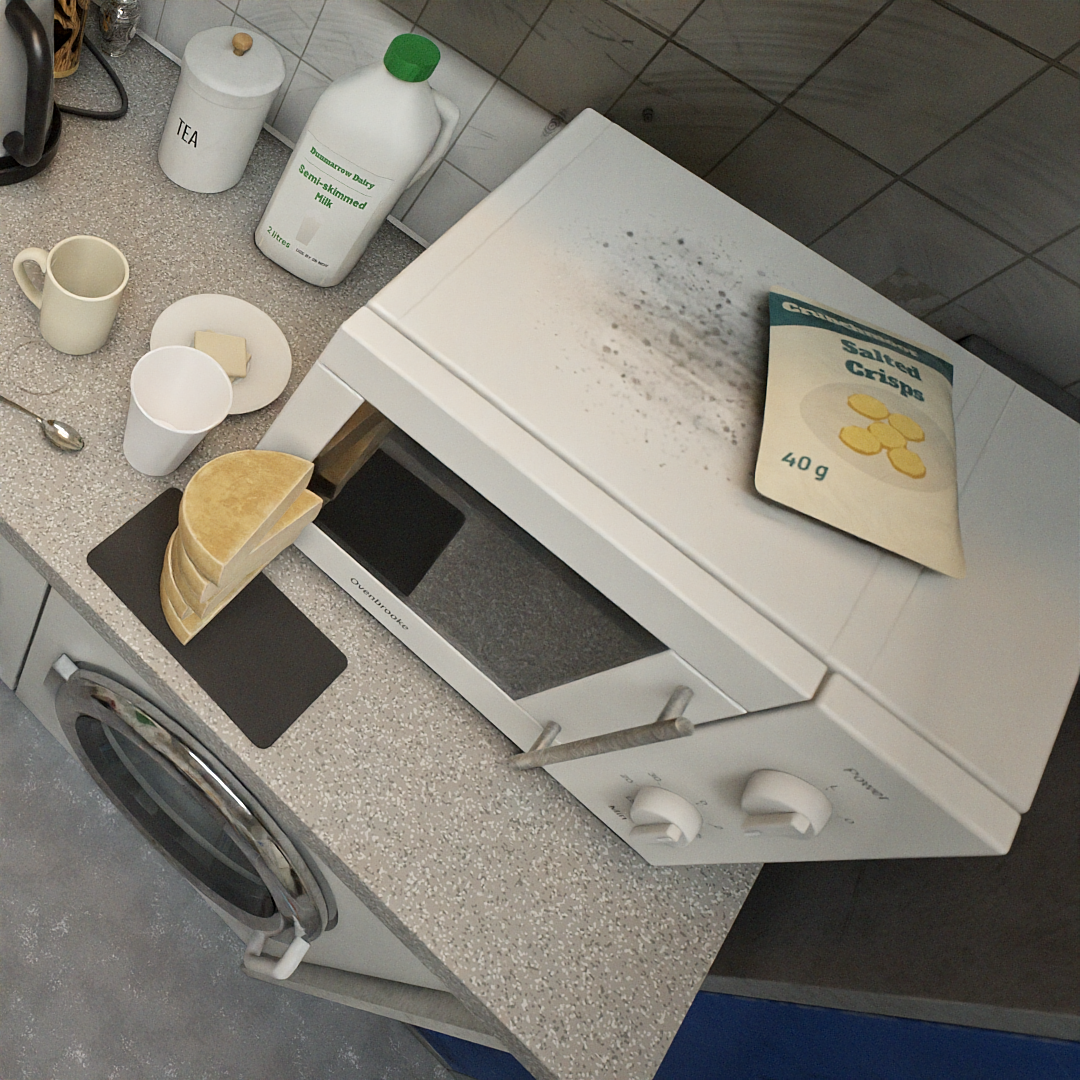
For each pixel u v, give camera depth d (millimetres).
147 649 725
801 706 485
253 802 913
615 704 591
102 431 820
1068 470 568
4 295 883
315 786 687
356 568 719
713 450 546
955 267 649
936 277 660
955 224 634
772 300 586
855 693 479
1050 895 525
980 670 492
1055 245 602
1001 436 576
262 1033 1387
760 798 517
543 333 576
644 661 548
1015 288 631
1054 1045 485
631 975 647
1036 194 594
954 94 593
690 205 651
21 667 1429
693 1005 730
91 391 840
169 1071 1350
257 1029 1389
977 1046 527
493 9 775
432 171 915
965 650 497
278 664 728
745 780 546
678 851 636
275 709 710
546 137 808
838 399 529
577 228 627
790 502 509
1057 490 559
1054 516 549
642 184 657
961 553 505
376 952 951
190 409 789
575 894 670
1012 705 484
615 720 600
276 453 676
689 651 517
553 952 649
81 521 774
